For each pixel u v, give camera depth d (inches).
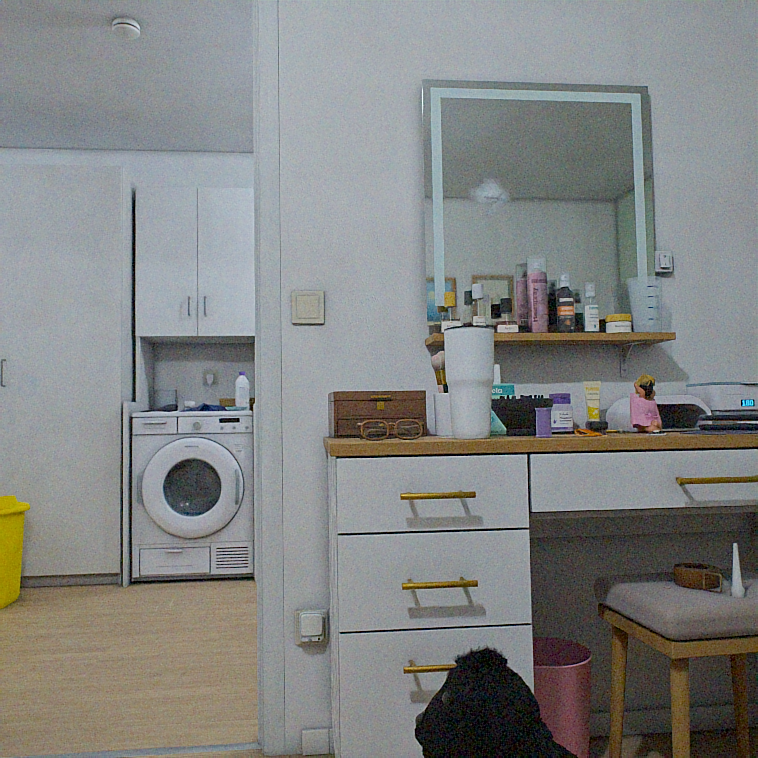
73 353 139.27
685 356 73.44
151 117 147.82
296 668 67.82
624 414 66.26
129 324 147.08
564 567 70.93
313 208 70.50
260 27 71.13
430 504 51.47
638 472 53.14
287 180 70.40
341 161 71.05
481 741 39.53
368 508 51.02
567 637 70.56
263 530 68.39
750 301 74.49
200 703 79.79
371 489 51.12
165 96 138.33
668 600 52.17
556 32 74.06
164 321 148.96
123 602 124.72
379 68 71.97
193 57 123.62
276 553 68.25
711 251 74.38
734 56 75.89
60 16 110.44
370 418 62.46
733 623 50.33
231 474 138.87
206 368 164.68
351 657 50.31
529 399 57.80
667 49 75.18
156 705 79.43
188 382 164.10
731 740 68.69
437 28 72.82
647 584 57.12
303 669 67.88
